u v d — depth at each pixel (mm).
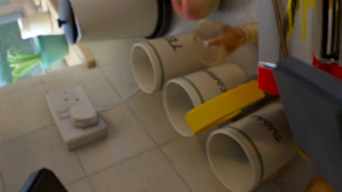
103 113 597
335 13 194
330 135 56
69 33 558
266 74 207
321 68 197
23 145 506
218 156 439
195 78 446
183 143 560
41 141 520
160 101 646
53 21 945
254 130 373
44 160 489
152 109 623
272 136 373
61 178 467
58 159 495
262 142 363
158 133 573
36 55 834
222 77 458
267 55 202
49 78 663
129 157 520
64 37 825
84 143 522
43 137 528
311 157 79
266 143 365
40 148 507
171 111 506
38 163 482
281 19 182
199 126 280
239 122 395
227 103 275
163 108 629
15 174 456
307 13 175
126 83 680
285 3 176
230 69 477
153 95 658
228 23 477
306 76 64
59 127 513
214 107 276
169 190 477
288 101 81
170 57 507
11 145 501
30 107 583
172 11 608
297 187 452
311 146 75
